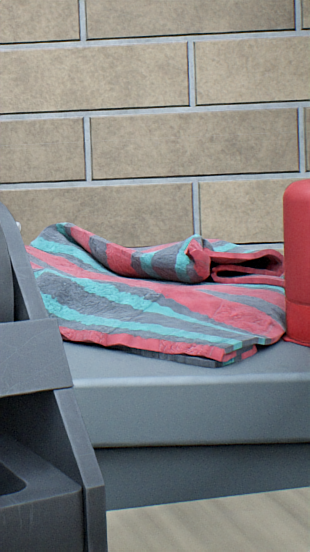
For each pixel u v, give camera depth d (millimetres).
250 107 1014
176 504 492
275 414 556
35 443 287
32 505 253
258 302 659
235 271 790
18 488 271
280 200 1018
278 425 556
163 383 559
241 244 1023
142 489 579
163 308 652
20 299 291
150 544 448
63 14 1020
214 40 1012
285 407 555
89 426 563
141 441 562
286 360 584
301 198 610
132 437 562
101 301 670
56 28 1021
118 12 1016
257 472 575
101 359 606
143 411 560
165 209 1025
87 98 1023
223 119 1016
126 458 579
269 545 442
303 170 1015
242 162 1018
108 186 1027
